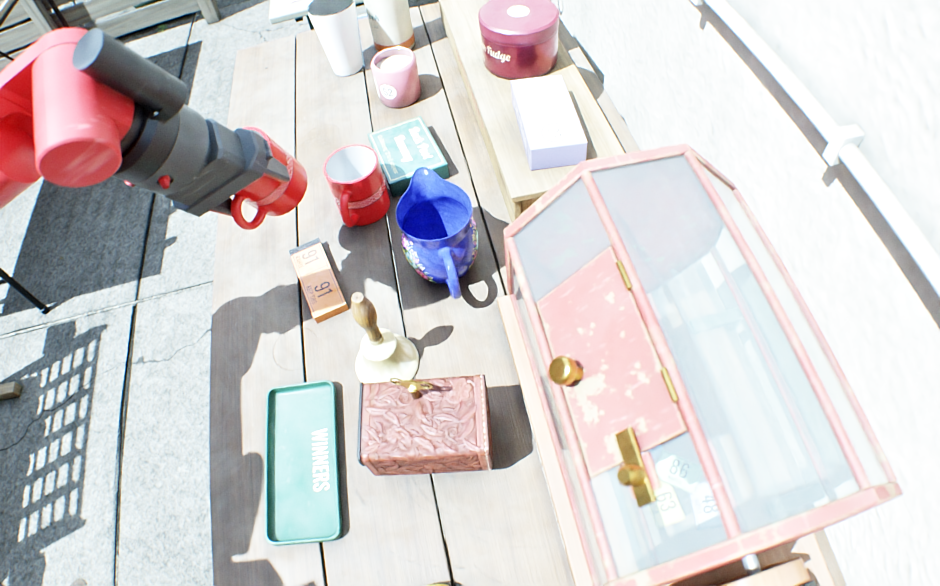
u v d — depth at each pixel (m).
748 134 0.699
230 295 0.818
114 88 0.389
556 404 0.439
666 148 0.478
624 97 1.100
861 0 0.440
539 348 0.466
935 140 0.404
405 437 0.580
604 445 0.397
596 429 0.406
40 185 2.168
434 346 0.743
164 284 1.791
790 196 0.640
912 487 0.503
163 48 2.651
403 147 0.905
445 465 0.596
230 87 2.366
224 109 2.278
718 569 0.545
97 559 1.308
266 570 0.602
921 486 0.490
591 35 1.186
